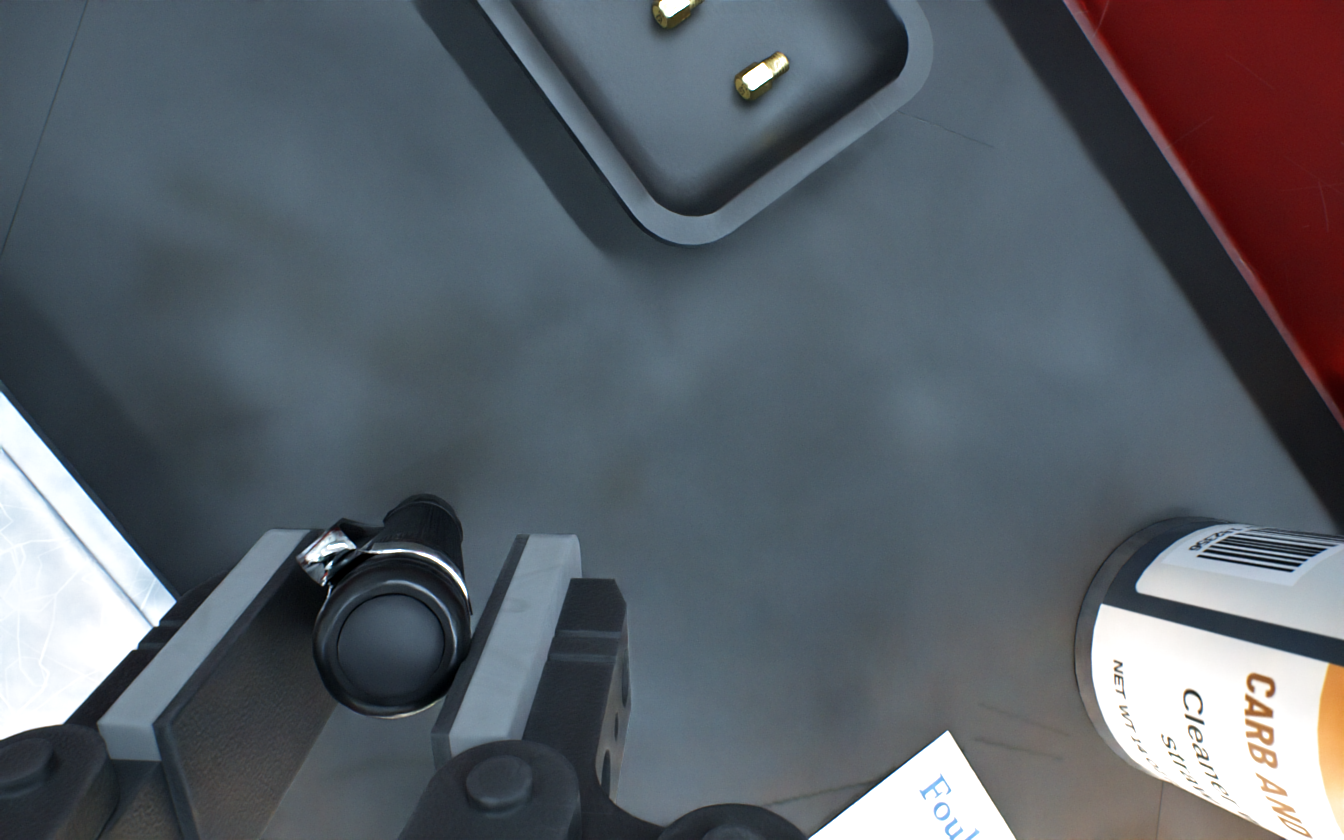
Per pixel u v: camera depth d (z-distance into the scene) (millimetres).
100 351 200
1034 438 245
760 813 75
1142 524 251
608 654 101
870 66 230
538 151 220
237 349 205
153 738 88
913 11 221
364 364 211
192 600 112
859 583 234
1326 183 227
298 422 208
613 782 100
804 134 223
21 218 197
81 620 195
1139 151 253
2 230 197
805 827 230
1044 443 246
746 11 228
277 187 208
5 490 193
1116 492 250
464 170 216
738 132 227
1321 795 178
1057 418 247
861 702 233
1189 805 252
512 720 87
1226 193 252
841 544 233
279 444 207
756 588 228
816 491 232
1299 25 208
